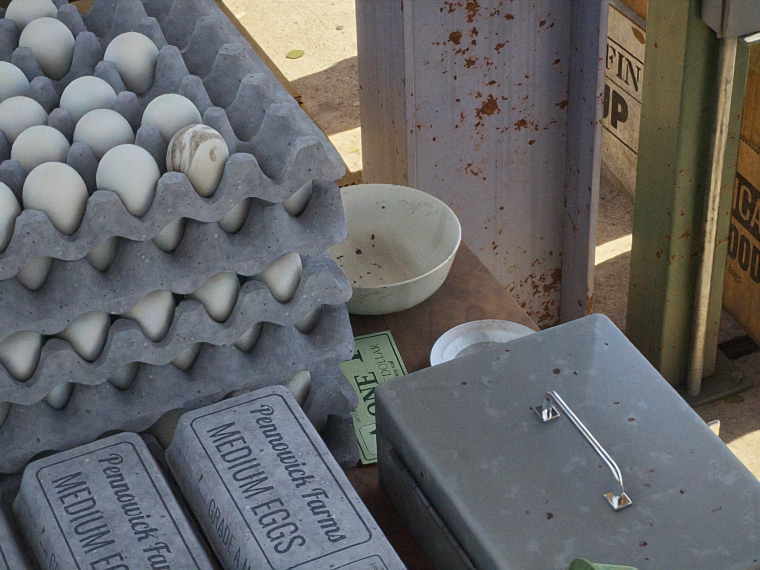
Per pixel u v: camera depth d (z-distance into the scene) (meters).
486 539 1.169
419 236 1.581
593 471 1.218
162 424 1.273
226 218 1.220
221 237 1.210
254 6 3.539
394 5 1.966
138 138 1.174
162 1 1.391
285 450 1.188
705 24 2.177
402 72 2.001
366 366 1.471
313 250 1.226
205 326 1.222
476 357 1.320
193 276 1.194
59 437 1.229
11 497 1.235
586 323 1.349
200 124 1.171
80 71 1.287
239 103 1.250
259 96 1.243
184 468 1.209
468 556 1.201
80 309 1.169
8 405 1.234
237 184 1.165
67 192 1.127
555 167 2.267
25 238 1.119
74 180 1.133
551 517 1.183
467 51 2.101
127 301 1.181
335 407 1.322
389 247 1.588
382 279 1.558
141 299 1.205
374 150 2.164
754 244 2.565
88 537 1.128
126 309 1.184
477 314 1.525
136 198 1.145
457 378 1.302
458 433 1.253
